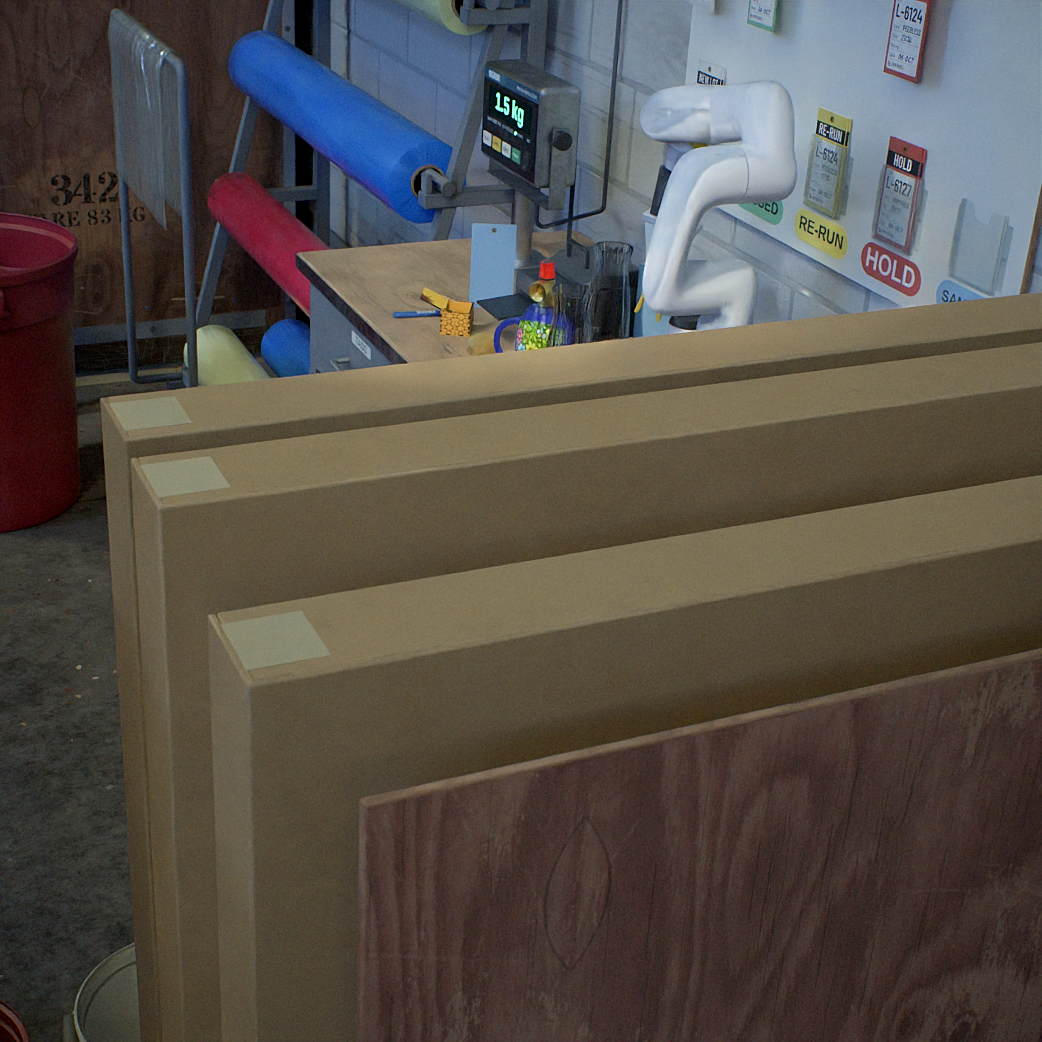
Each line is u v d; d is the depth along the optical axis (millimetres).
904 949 1446
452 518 1563
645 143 3234
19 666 3548
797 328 1932
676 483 1658
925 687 1307
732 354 1843
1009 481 1575
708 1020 1376
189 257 4015
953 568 1439
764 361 1831
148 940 1853
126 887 2923
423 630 1268
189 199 3953
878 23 2501
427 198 3471
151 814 1690
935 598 1446
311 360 3309
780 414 1694
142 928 1881
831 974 1418
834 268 2693
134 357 4835
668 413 1681
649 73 3182
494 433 1612
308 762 1238
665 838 1258
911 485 1795
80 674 3533
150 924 1824
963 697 1332
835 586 1388
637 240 3321
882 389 1772
